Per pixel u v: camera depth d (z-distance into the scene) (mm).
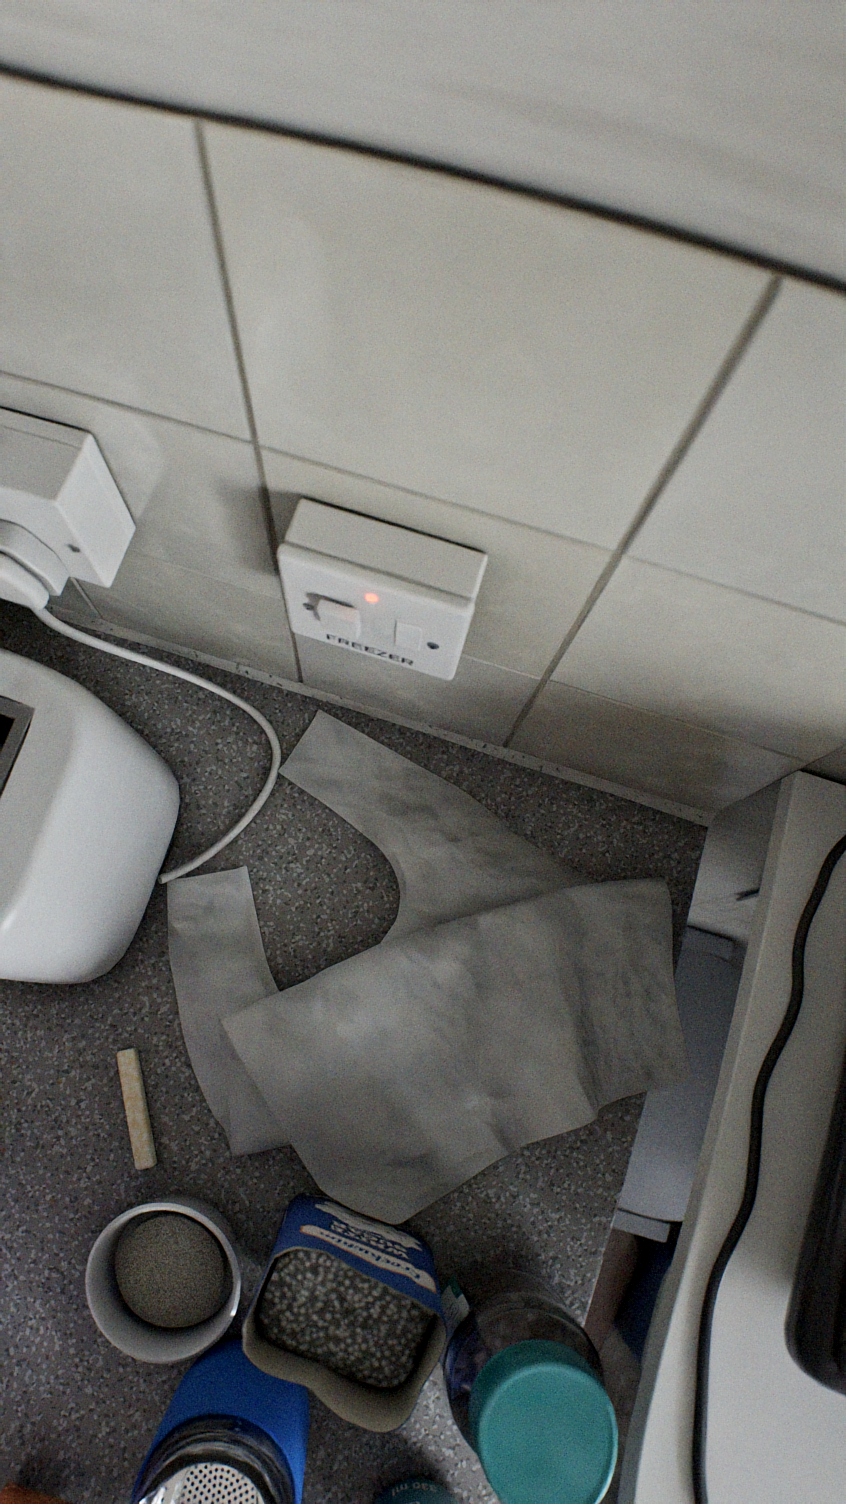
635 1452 425
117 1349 539
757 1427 424
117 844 507
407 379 299
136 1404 531
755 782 549
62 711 452
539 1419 392
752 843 691
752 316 231
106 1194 564
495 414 302
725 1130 462
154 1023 594
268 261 267
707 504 310
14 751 445
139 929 600
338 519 390
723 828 679
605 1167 576
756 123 186
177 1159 572
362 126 219
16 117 239
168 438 384
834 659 381
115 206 263
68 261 294
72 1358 537
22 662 460
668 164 202
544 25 181
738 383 253
